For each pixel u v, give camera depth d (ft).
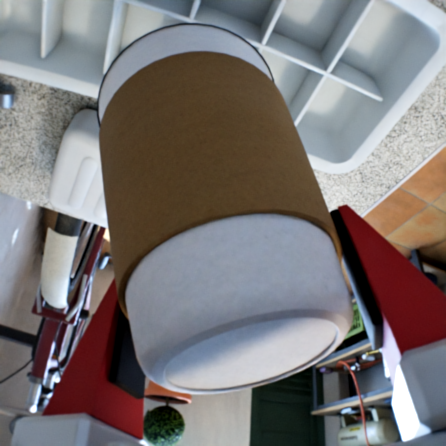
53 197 0.854
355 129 0.700
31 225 5.395
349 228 0.237
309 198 0.222
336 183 0.916
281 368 0.248
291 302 0.174
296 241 0.195
